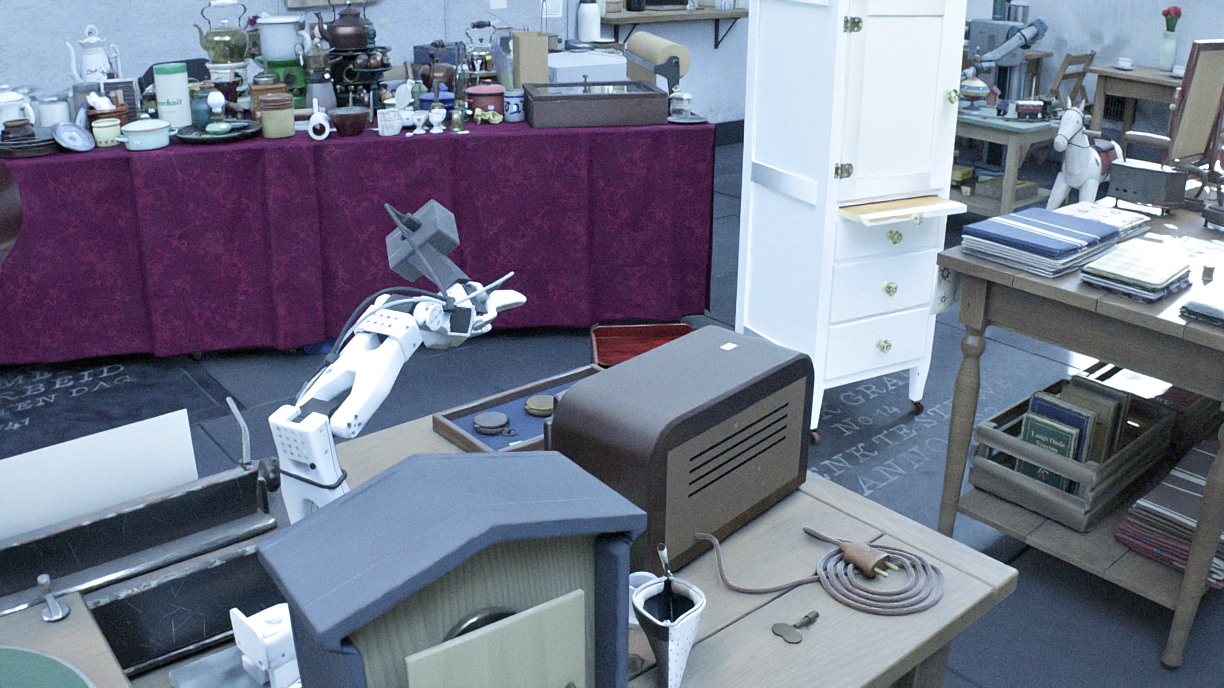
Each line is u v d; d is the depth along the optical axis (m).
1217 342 1.775
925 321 3.071
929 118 2.834
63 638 0.766
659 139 3.556
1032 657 2.101
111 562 0.899
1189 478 2.299
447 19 5.347
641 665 0.961
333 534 0.696
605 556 0.763
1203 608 2.234
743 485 1.151
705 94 6.885
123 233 3.280
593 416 1.059
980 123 4.673
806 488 1.274
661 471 1.023
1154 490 2.255
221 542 0.946
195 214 3.289
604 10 6.087
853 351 2.965
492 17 5.526
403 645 0.692
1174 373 1.916
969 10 7.077
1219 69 2.776
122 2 4.262
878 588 1.076
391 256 1.009
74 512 0.912
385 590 0.637
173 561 0.918
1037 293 2.046
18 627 0.774
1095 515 2.279
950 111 2.868
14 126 3.174
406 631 0.690
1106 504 2.310
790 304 2.992
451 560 0.659
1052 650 2.120
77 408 3.162
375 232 3.449
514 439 1.368
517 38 3.784
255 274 3.419
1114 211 2.467
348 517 0.709
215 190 3.283
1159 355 1.933
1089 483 2.225
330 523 0.707
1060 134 4.212
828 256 2.818
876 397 3.326
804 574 1.102
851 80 2.655
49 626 0.778
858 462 2.919
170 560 0.915
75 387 3.311
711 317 3.996
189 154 3.218
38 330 3.297
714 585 1.083
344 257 3.436
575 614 0.739
